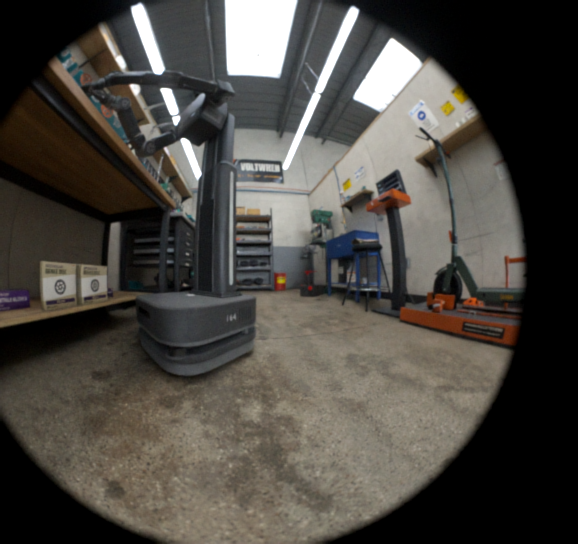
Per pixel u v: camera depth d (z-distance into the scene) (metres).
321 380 0.420
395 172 0.926
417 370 0.290
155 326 0.439
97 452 0.096
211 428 0.256
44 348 0.329
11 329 0.225
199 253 0.764
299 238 4.010
